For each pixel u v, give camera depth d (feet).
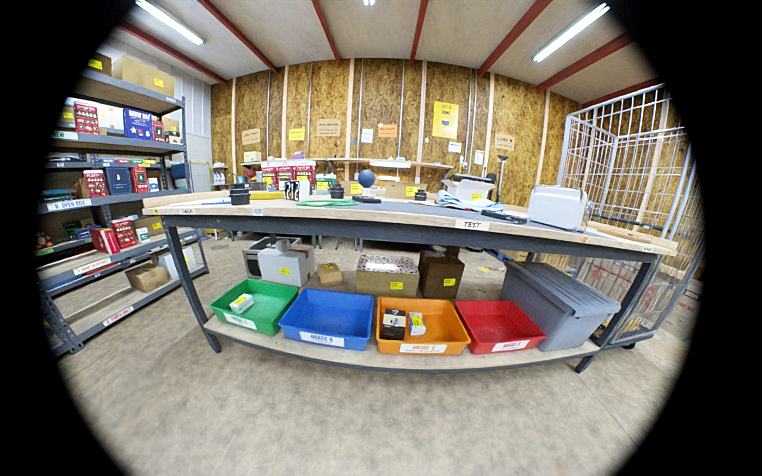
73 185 2.781
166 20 2.753
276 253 3.657
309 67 7.364
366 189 2.412
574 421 1.418
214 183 9.496
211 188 9.819
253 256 4.943
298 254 3.689
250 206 1.367
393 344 2.143
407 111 7.932
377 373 2.642
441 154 8.525
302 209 1.307
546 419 1.579
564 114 6.712
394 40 5.727
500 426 1.661
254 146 9.036
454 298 3.576
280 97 8.004
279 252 3.724
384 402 2.162
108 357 1.624
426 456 1.457
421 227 1.444
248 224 1.565
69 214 2.775
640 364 1.784
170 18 2.752
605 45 2.681
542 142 7.495
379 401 2.175
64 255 2.598
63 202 1.293
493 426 1.682
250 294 3.225
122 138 2.101
